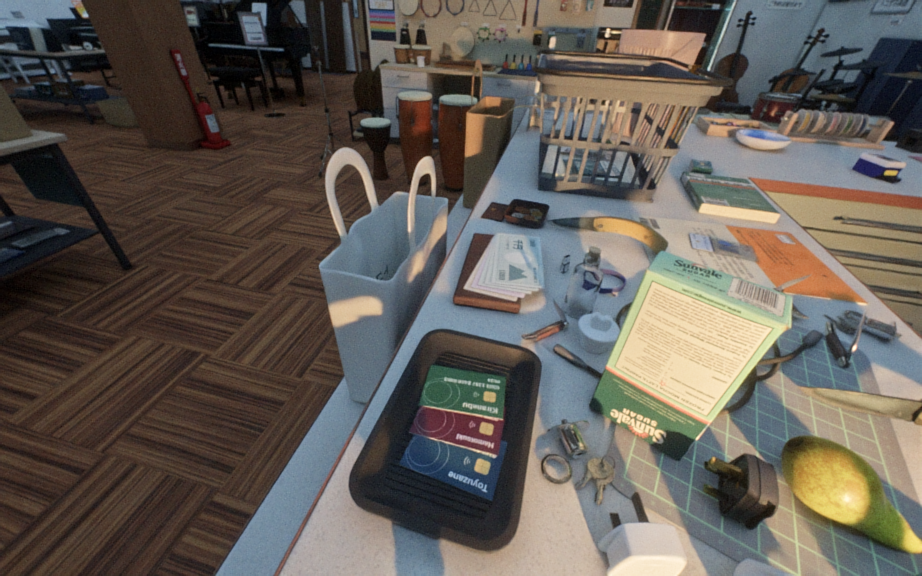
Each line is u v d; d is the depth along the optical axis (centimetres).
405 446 33.3
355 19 1002.7
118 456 120.5
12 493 110.4
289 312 180.1
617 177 85.9
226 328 169.6
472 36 370.0
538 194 83.2
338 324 55.6
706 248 65.1
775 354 44.4
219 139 376.3
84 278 195.6
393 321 52.6
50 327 166.0
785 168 105.5
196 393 140.9
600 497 30.5
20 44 391.5
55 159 166.6
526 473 30.5
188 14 727.3
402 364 41.8
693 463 33.4
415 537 28.1
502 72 346.8
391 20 387.8
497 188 85.2
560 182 82.8
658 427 33.2
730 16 444.6
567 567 26.9
